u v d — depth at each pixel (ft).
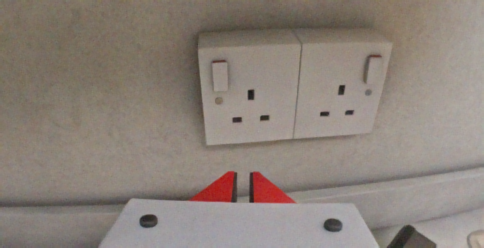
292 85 0.791
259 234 0.312
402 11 0.810
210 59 0.729
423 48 0.884
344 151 1.097
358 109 0.855
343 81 0.798
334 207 0.361
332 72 0.780
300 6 0.785
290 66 0.759
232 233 0.313
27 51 0.768
